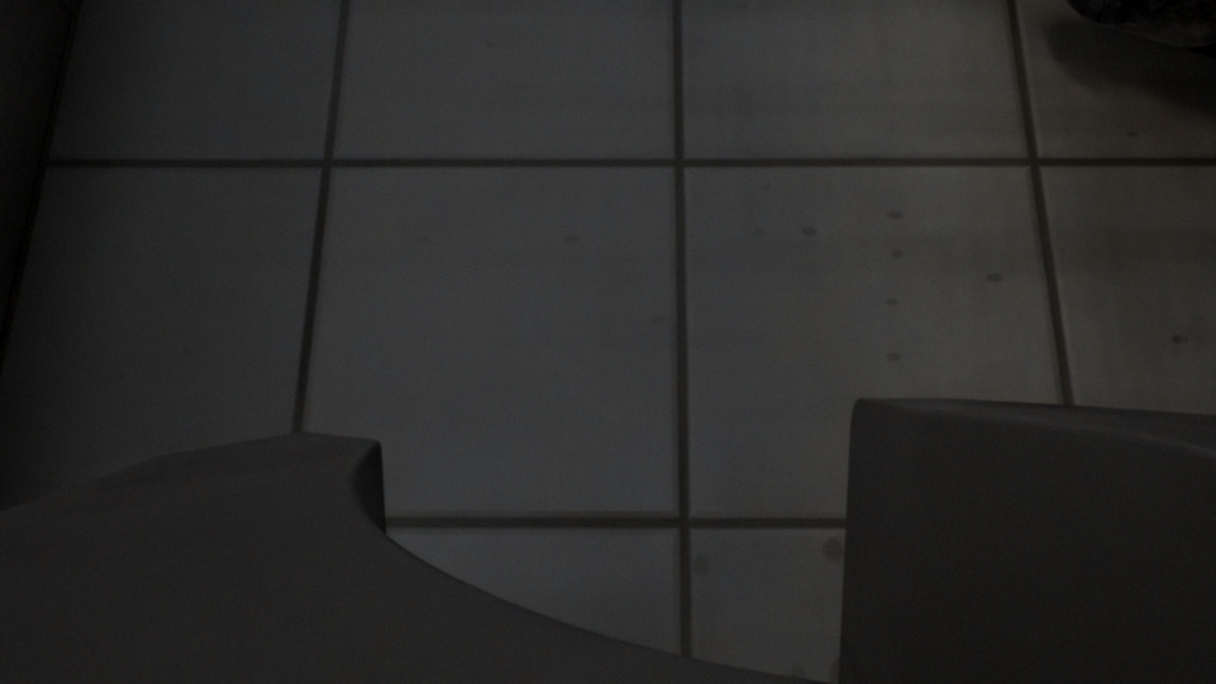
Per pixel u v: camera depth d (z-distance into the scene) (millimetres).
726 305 365
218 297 369
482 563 336
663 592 332
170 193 383
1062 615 67
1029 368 355
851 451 107
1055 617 68
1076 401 351
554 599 332
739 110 391
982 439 74
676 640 327
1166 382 353
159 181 385
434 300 367
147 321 366
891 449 90
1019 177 380
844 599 110
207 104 395
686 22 405
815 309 364
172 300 369
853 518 106
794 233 374
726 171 383
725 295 366
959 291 365
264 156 388
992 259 369
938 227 374
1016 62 396
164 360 361
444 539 339
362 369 359
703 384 355
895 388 354
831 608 329
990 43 399
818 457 346
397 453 349
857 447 104
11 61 366
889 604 90
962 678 78
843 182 380
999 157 383
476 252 373
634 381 356
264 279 371
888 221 375
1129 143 384
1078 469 65
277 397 356
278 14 409
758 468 345
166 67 401
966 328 360
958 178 380
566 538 338
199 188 383
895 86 394
